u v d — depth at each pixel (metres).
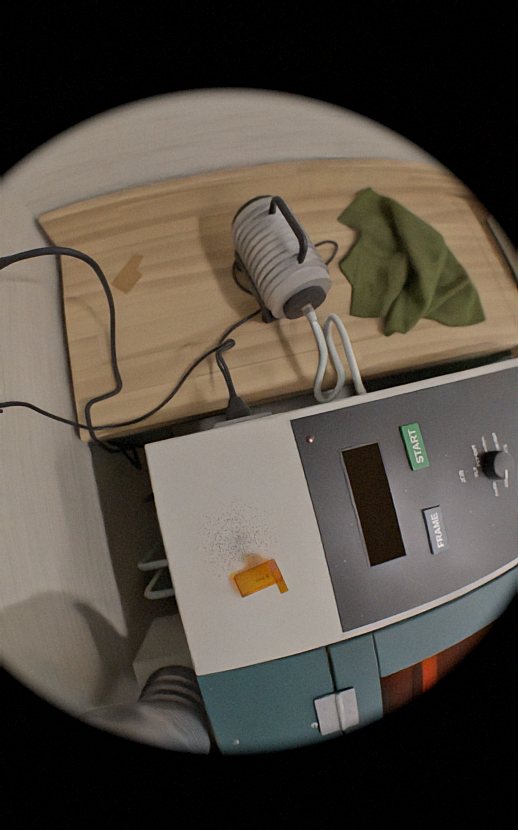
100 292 0.454
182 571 0.288
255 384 0.431
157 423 0.423
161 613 0.623
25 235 0.389
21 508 0.285
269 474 0.303
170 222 0.474
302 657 0.275
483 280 0.464
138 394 0.428
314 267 0.347
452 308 0.444
